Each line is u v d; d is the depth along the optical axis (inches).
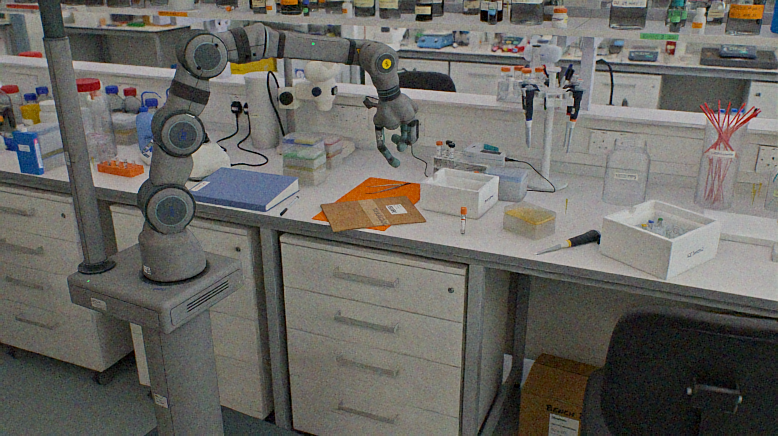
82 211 66.08
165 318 62.61
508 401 106.96
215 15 96.26
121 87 122.97
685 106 206.40
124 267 69.24
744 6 71.46
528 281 102.68
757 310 65.31
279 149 104.87
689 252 67.76
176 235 65.48
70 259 101.83
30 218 102.14
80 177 64.88
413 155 104.25
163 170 63.48
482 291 76.62
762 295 64.06
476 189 86.18
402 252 80.49
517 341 106.94
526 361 117.00
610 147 93.06
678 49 187.32
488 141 99.97
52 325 107.21
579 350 105.14
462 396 83.64
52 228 100.99
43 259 104.28
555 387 95.20
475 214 81.06
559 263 70.42
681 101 206.36
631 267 69.53
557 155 96.66
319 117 109.64
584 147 94.84
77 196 65.52
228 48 62.74
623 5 76.49
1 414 104.36
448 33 207.77
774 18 74.37
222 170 92.97
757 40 71.65
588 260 71.05
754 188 88.14
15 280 106.47
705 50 187.42
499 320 97.14
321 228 80.43
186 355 68.28
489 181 83.34
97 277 67.22
